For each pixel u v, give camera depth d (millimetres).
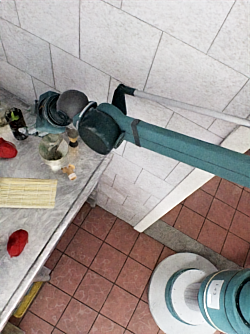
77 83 834
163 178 1069
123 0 526
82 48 696
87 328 1621
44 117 722
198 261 1850
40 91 989
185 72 597
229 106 613
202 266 1841
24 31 752
